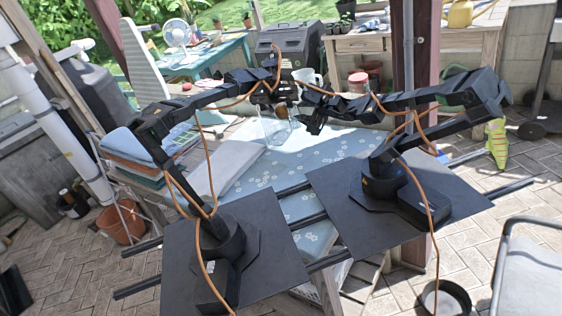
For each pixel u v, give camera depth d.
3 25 1.550
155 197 1.424
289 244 0.855
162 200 1.369
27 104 1.759
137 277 2.086
